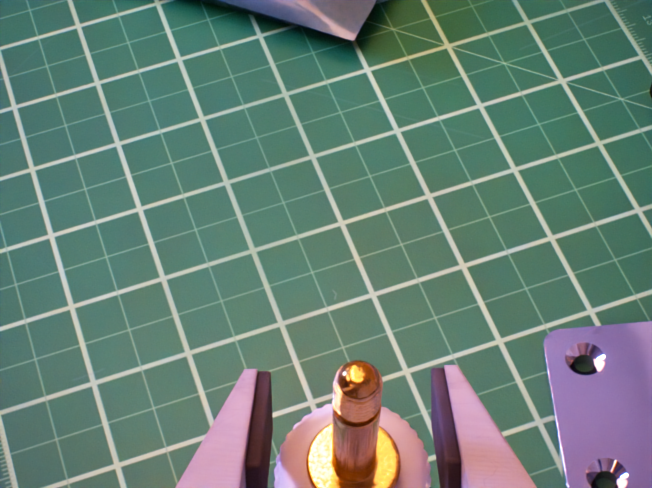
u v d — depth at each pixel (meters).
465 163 0.415
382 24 0.448
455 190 0.409
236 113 0.431
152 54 0.447
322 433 0.218
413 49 0.441
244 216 0.409
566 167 0.411
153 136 0.428
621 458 0.351
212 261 0.401
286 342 0.385
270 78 0.438
